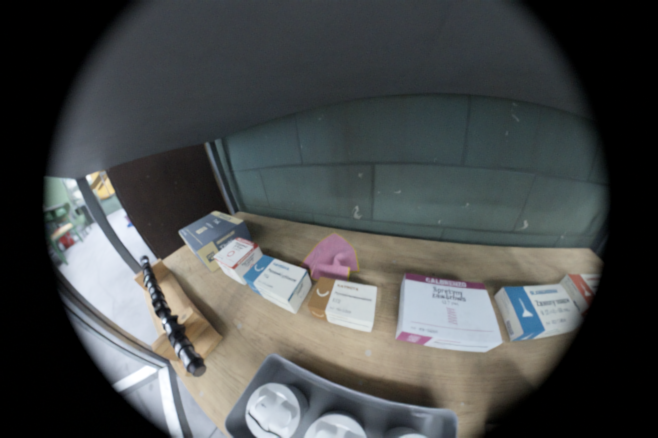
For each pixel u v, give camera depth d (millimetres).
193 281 382
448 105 311
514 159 278
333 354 214
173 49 58
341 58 140
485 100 258
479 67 116
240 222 529
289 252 505
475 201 387
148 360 144
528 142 236
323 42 106
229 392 137
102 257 682
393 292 322
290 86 213
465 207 410
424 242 461
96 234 1178
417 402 113
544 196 254
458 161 365
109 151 161
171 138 315
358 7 63
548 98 108
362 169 508
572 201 189
